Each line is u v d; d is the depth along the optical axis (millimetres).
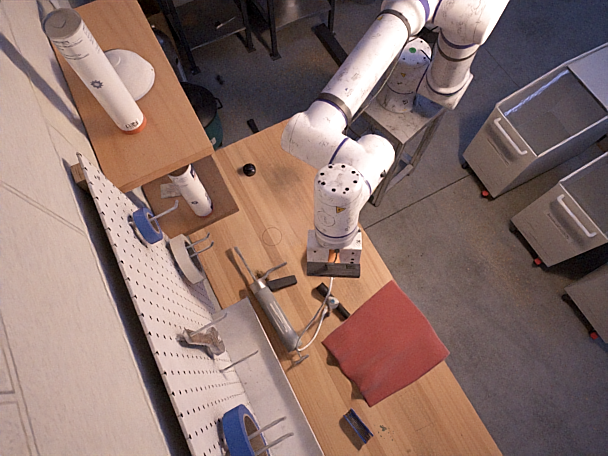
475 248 2416
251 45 2889
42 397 279
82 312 397
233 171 1580
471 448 1252
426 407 1292
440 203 2516
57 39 539
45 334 319
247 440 536
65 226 459
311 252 971
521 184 2564
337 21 3024
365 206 2507
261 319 1385
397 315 1390
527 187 2557
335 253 937
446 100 1625
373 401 1296
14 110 479
